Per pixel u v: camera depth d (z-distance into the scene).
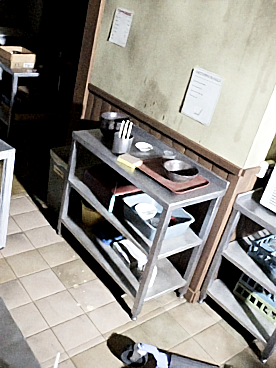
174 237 2.164
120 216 2.258
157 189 1.937
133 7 2.470
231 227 2.122
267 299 2.166
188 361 1.868
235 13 1.912
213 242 2.184
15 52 3.914
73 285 2.335
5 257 2.449
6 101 4.090
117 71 2.667
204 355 2.051
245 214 2.037
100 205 2.326
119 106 2.661
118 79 2.668
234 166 1.994
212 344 2.123
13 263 2.413
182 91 2.234
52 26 5.262
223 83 2.012
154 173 2.081
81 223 2.658
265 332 2.095
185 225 2.151
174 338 2.115
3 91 5.130
